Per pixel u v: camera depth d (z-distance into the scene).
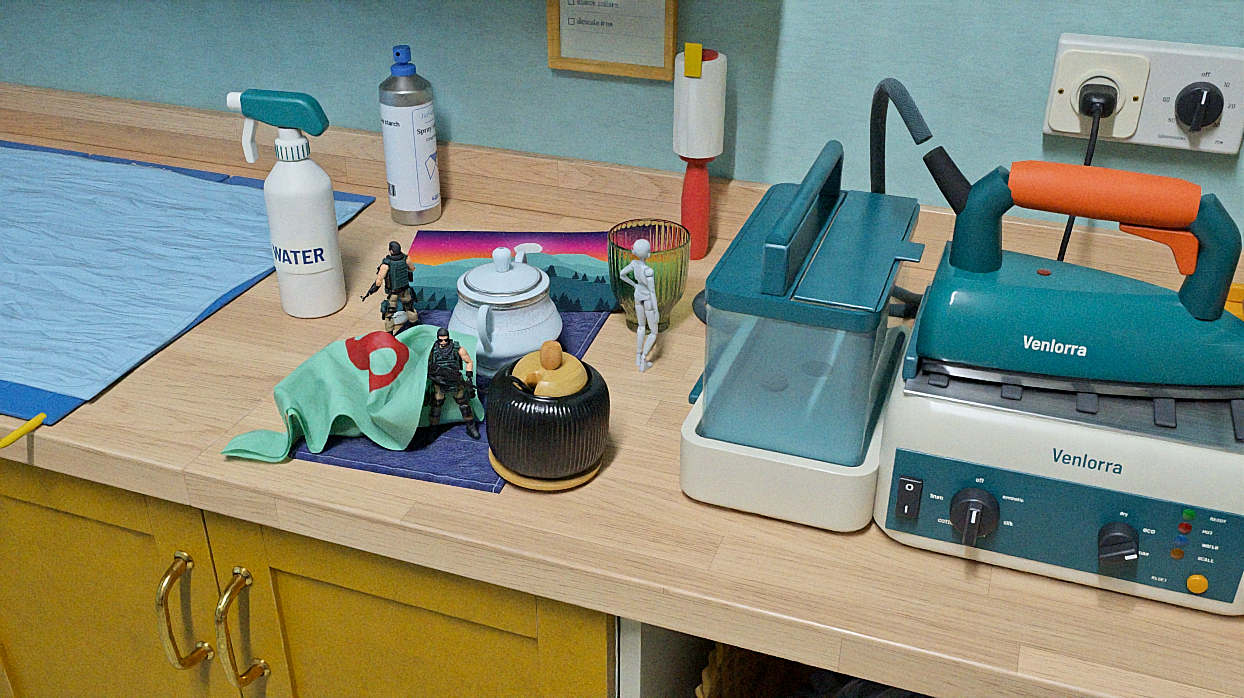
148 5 1.527
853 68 1.245
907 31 1.208
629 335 1.169
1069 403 0.813
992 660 0.780
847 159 1.294
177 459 0.981
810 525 0.892
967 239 0.828
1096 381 0.813
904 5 1.197
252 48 1.502
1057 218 1.243
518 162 1.419
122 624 1.159
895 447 0.841
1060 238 1.232
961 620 0.813
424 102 1.341
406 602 0.983
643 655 0.952
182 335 1.168
